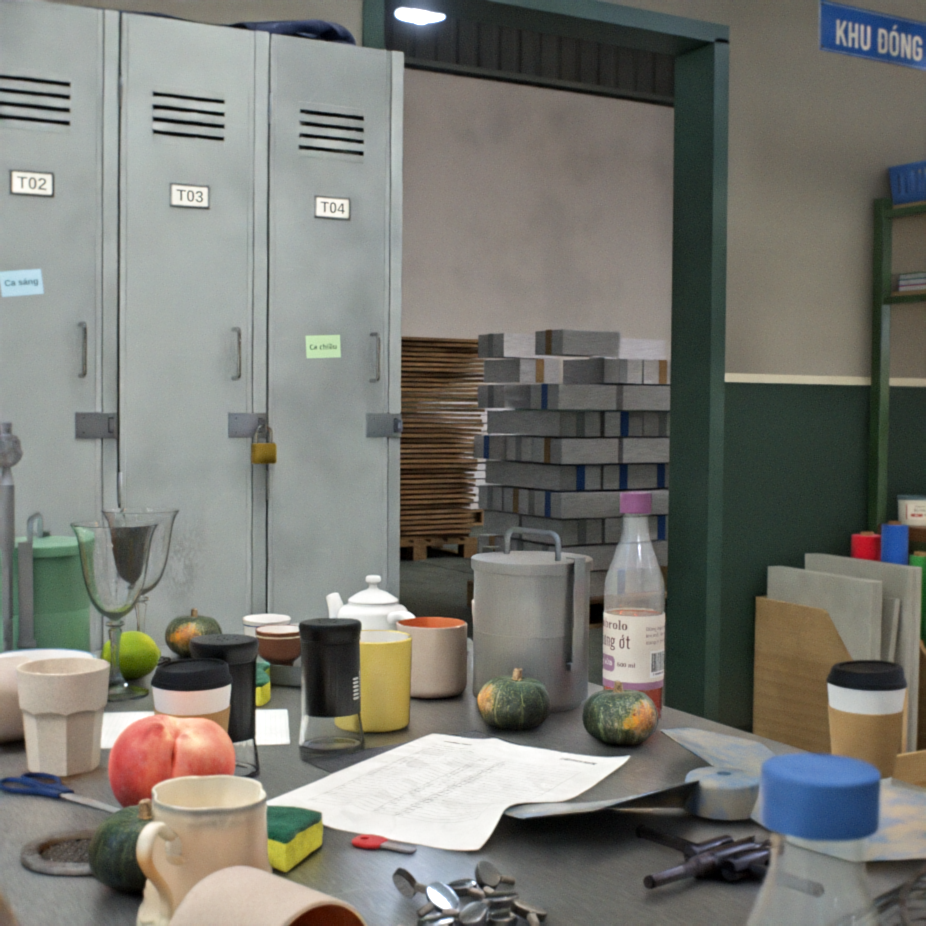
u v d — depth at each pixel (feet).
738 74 12.641
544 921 2.800
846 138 13.342
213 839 2.526
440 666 4.898
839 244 13.351
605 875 3.081
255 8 10.314
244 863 2.555
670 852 3.244
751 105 12.733
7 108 8.043
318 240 9.061
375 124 9.228
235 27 9.038
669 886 3.011
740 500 12.863
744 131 12.703
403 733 4.407
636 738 4.226
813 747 12.243
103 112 8.332
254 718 3.863
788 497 13.159
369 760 4.048
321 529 9.161
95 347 8.368
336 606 5.795
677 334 12.989
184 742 3.363
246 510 8.895
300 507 9.080
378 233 9.274
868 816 1.186
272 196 8.888
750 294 12.818
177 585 8.687
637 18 12.005
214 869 2.525
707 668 12.704
